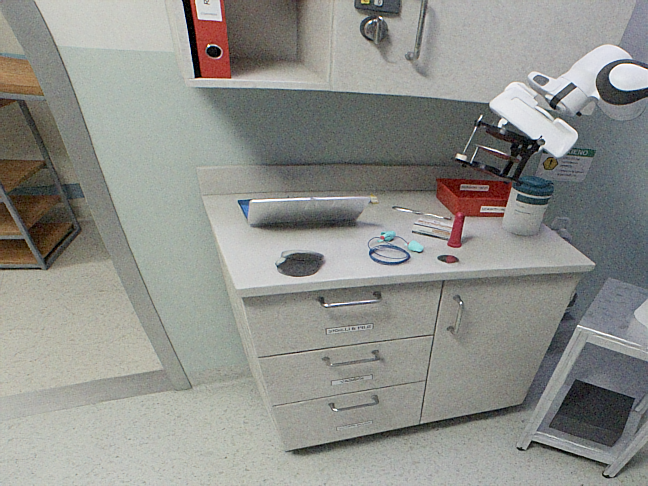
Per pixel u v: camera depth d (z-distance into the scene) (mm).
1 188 1634
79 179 986
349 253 1099
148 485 1476
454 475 1783
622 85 813
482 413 2024
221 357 1716
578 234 1914
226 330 1619
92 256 2172
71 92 823
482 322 1394
